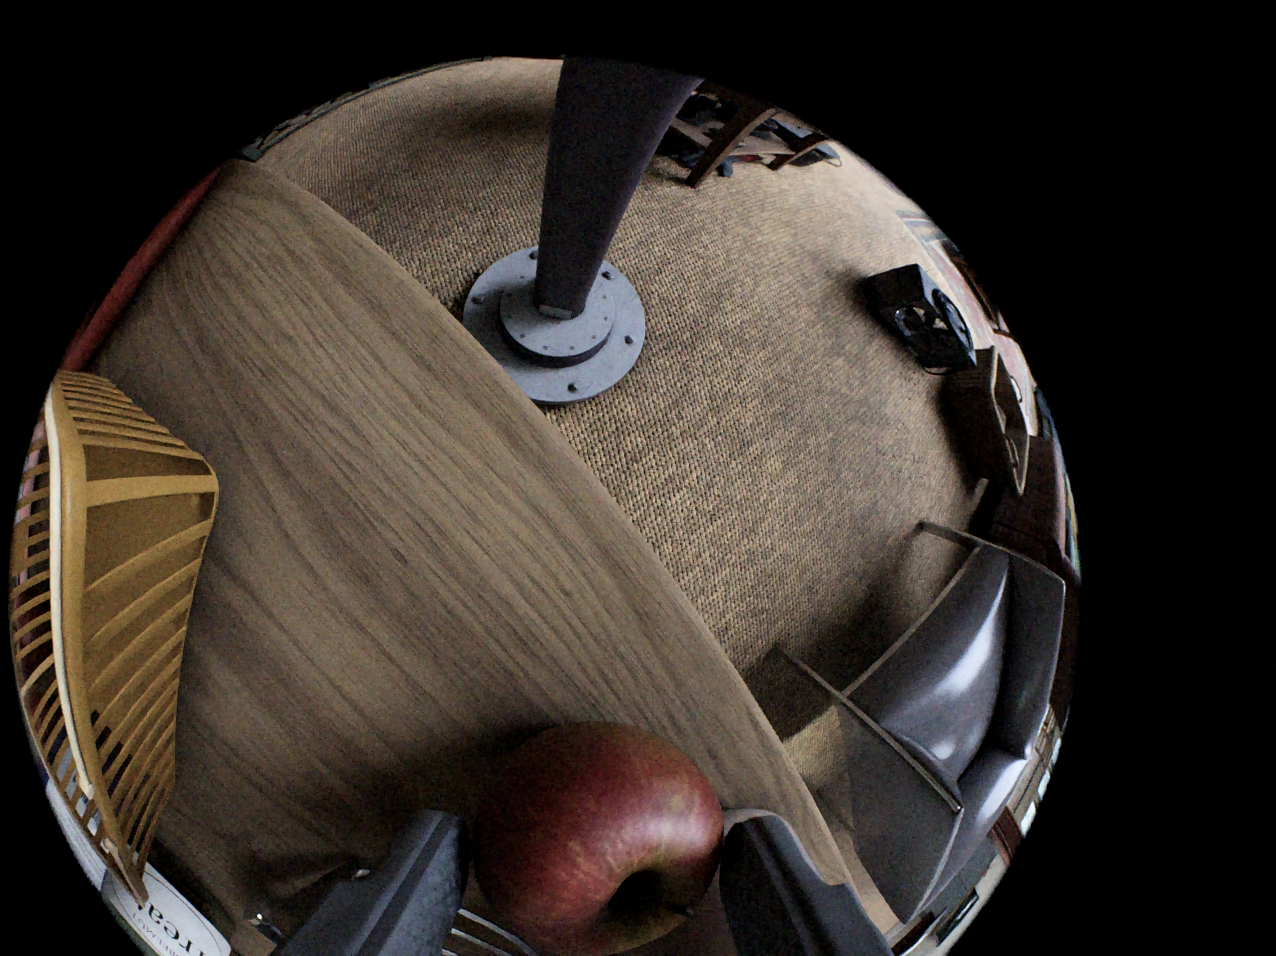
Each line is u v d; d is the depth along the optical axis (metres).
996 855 1.191
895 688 0.627
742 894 0.070
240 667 0.116
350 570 0.111
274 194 0.070
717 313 0.792
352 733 0.124
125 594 0.104
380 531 0.108
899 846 0.537
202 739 0.124
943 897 1.578
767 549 0.944
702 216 0.710
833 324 0.790
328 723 0.123
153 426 0.076
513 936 0.141
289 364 0.094
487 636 0.117
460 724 0.124
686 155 0.612
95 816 0.085
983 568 0.604
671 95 0.089
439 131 0.580
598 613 0.117
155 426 0.077
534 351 0.711
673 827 0.075
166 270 0.070
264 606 0.112
